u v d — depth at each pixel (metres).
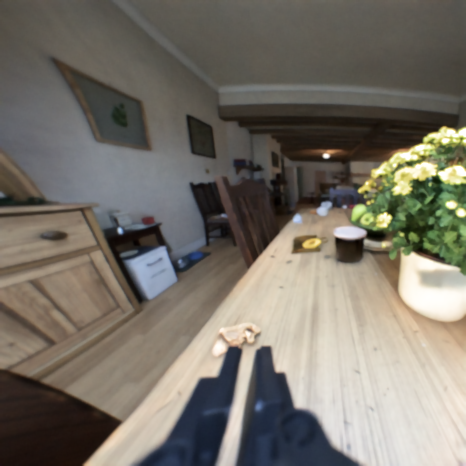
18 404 0.135
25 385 0.137
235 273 1.539
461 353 0.217
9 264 0.547
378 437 0.134
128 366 0.641
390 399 0.166
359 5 1.150
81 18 0.951
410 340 0.247
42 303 0.600
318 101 2.514
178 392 0.163
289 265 0.499
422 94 2.519
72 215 0.671
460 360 0.206
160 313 0.972
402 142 4.780
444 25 1.281
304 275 0.445
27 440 0.139
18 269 0.558
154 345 0.750
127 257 1.000
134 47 1.177
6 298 0.547
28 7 0.826
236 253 1.990
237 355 0.056
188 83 1.773
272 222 0.950
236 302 0.331
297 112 2.534
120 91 1.090
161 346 0.750
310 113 2.551
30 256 0.576
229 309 0.309
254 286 0.389
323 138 4.263
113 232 0.961
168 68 1.482
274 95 2.446
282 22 1.300
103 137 1.020
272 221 0.948
